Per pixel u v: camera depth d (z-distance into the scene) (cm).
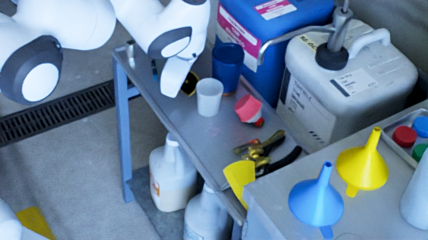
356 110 134.8
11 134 235.0
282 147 146.6
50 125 239.8
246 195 112.7
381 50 144.9
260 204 109.5
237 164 138.3
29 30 96.3
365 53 143.7
